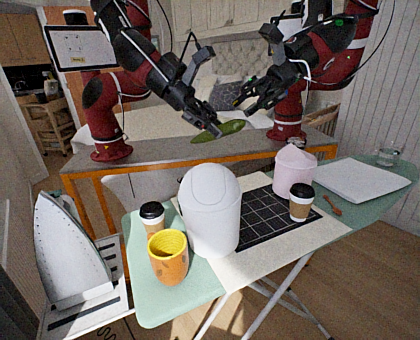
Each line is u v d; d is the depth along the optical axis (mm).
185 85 539
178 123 2468
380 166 908
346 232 603
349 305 1284
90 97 902
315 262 1552
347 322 1207
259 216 678
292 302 1319
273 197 760
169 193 1723
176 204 761
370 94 1621
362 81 1634
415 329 1158
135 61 524
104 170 1016
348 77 900
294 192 604
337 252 1615
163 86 533
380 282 1395
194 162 1056
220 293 483
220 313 1288
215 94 2802
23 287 844
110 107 971
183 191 496
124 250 1560
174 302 461
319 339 1145
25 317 533
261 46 2754
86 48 906
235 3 2468
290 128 1136
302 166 675
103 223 2056
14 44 3789
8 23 3665
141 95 959
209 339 1174
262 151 1073
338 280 1424
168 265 441
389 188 742
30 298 869
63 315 481
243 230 629
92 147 1236
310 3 699
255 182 857
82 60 911
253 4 2303
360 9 776
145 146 1200
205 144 1174
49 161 3425
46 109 3191
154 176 1704
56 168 3184
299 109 1106
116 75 925
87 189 2615
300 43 522
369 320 1209
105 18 661
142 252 584
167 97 546
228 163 2166
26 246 1105
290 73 549
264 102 540
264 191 795
